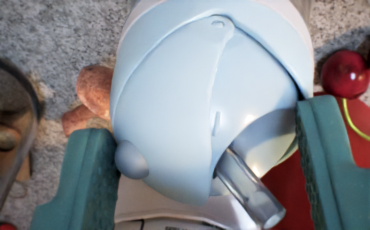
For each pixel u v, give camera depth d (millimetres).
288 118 130
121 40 142
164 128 112
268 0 127
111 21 240
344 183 93
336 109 110
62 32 250
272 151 139
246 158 138
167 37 117
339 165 97
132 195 286
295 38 127
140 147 119
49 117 306
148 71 115
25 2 237
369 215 87
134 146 120
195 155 111
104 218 118
